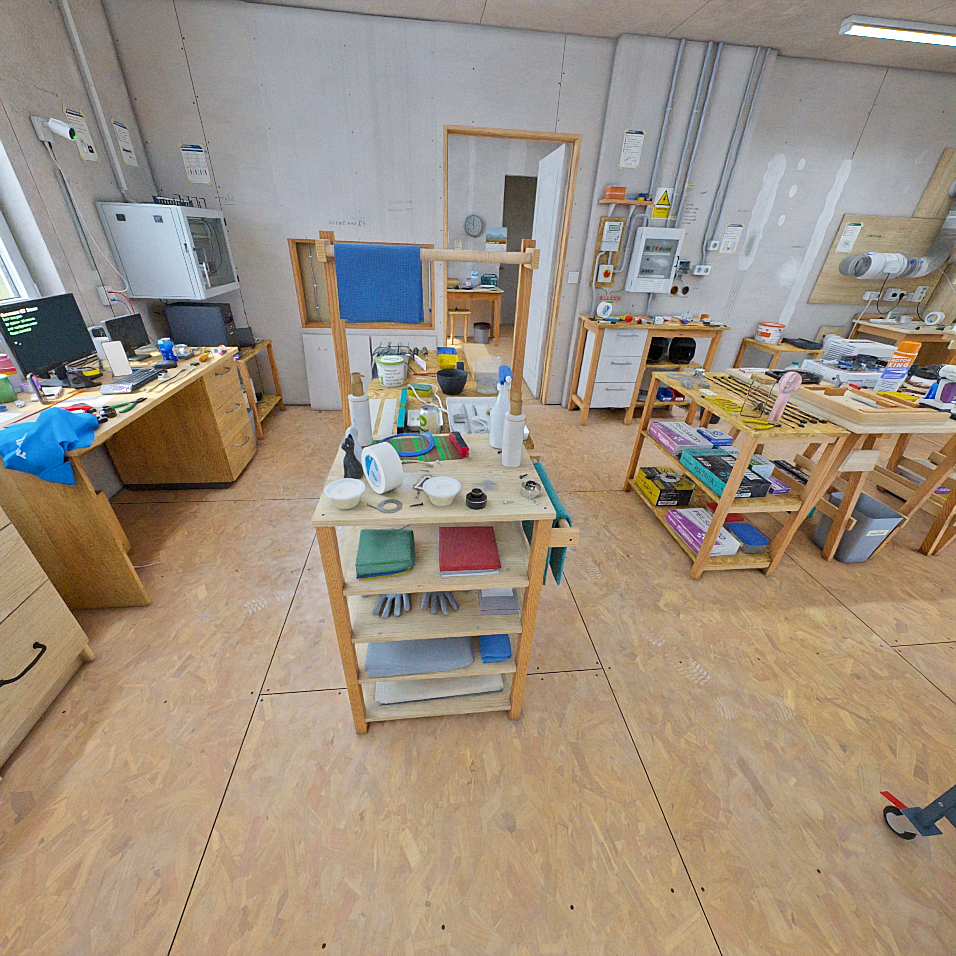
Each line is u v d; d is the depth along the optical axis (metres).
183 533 2.171
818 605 1.907
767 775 1.286
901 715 1.469
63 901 0.990
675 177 3.102
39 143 2.009
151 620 1.693
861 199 3.407
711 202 3.213
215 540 2.133
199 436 2.360
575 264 3.427
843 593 1.980
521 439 1.105
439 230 3.200
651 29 2.603
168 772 1.230
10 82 1.873
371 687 1.398
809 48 2.757
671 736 1.376
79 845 1.080
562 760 1.300
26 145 1.943
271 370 3.599
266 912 0.988
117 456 2.368
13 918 0.963
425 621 1.173
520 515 0.952
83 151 2.268
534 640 1.682
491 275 6.123
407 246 0.977
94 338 2.197
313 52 2.629
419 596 1.253
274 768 1.250
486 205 5.669
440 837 1.123
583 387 3.675
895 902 1.046
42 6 2.042
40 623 1.307
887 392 2.028
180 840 1.096
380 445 0.968
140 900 0.997
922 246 3.636
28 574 1.271
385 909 1.000
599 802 1.207
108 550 1.590
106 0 2.428
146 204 2.366
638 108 2.870
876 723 1.441
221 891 1.016
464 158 5.379
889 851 1.135
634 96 2.834
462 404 1.657
